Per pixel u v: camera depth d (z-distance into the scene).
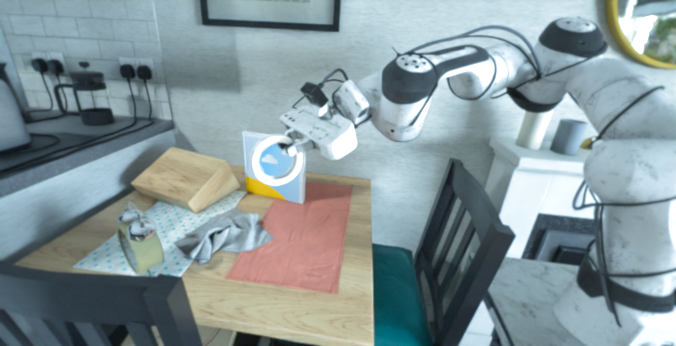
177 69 1.117
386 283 0.837
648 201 0.419
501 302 0.610
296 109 0.640
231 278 0.622
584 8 0.869
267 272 0.643
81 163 0.824
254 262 0.671
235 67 1.083
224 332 0.768
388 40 0.976
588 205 0.482
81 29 1.100
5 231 0.659
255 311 0.549
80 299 0.390
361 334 0.517
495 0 0.892
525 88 0.678
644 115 0.488
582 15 0.876
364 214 0.892
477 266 0.586
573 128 0.839
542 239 1.044
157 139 1.123
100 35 1.099
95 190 0.877
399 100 0.510
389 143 1.110
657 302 0.465
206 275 0.627
